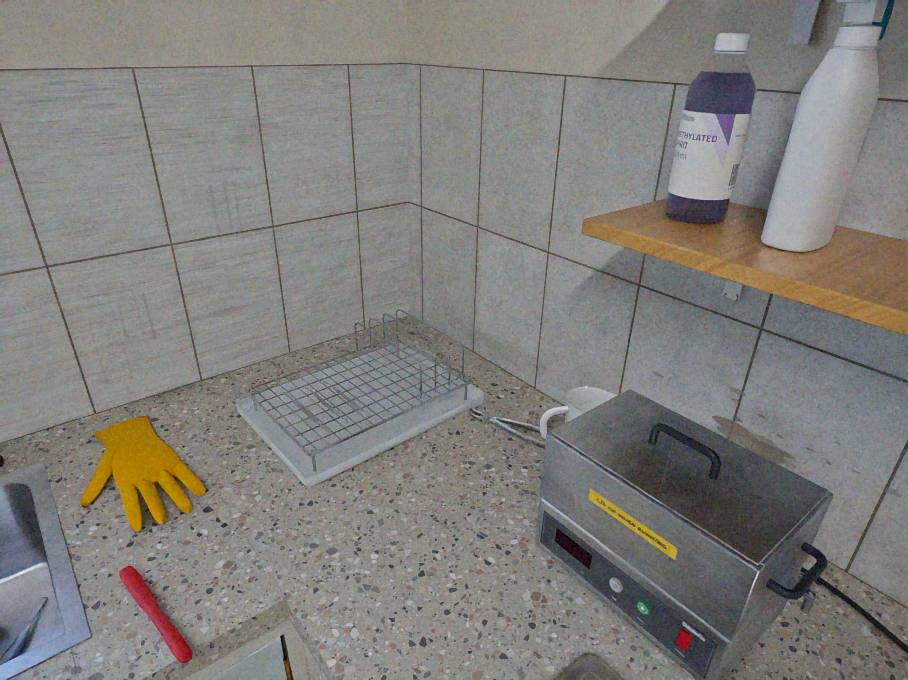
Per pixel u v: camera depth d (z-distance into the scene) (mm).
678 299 891
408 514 892
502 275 1196
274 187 1166
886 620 740
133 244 1042
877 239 644
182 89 999
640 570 671
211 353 1215
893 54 615
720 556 576
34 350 1007
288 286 1269
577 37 908
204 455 1009
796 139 562
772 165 732
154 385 1164
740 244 620
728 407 877
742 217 716
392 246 1405
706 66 768
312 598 756
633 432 732
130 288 1067
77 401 1083
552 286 1093
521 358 1224
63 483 941
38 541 1000
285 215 1203
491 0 1022
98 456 1002
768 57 708
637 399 799
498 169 1117
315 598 756
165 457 977
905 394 689
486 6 1035
